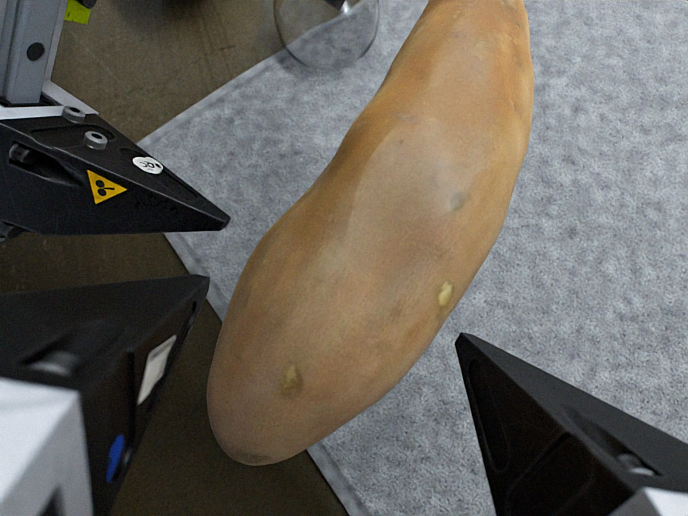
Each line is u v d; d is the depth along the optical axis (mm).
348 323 87
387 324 89
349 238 88
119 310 73
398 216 88
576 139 267
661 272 245
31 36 107
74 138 118
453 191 89
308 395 90
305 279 87
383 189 89
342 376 89
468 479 229
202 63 304
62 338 59
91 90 306
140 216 123
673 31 278
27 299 68
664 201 254
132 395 66
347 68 290
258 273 96
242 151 282
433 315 95
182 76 303
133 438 72
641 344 237
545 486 74
